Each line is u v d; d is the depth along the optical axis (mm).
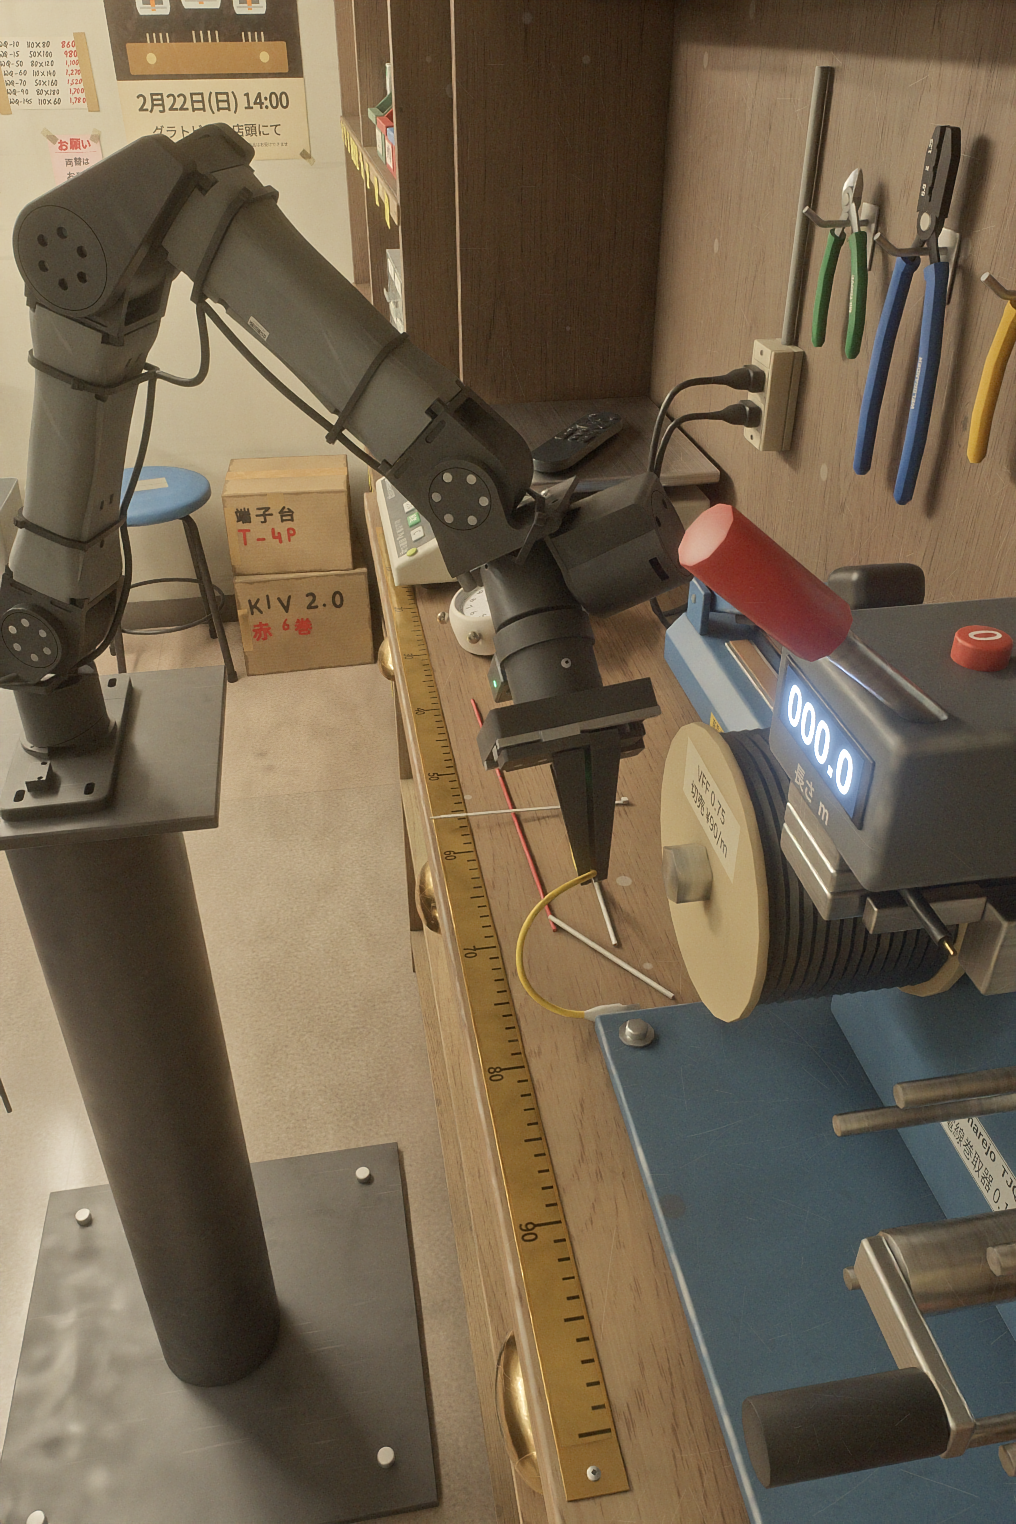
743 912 467
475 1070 639
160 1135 1035
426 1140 1561
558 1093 624
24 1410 1250
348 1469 1198
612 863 792
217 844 2118
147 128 2279
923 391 728
